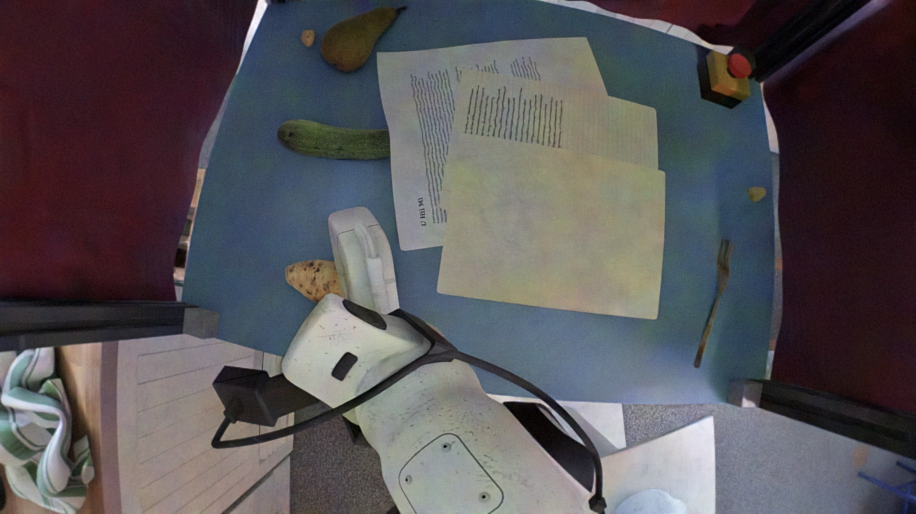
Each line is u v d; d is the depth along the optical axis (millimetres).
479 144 490
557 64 507
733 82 453
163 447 505
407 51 499
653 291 470
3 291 202
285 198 483
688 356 460
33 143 215
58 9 199
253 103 500
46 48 205
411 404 203
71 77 241
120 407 413
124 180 341
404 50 509
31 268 234
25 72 194
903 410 225
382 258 274
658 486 551
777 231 1248
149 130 373
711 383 455
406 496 165
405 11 518
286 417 1089
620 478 554
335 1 522
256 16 893
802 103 428
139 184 368
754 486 1122
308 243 476
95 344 374
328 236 477
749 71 429
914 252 250
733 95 467
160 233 428
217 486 668
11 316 182
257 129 495
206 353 659
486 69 504
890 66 271
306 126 448
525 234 477
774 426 1153
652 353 461
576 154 489
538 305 467
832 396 312
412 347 237
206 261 472
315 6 522
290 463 1143
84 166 279
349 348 225
